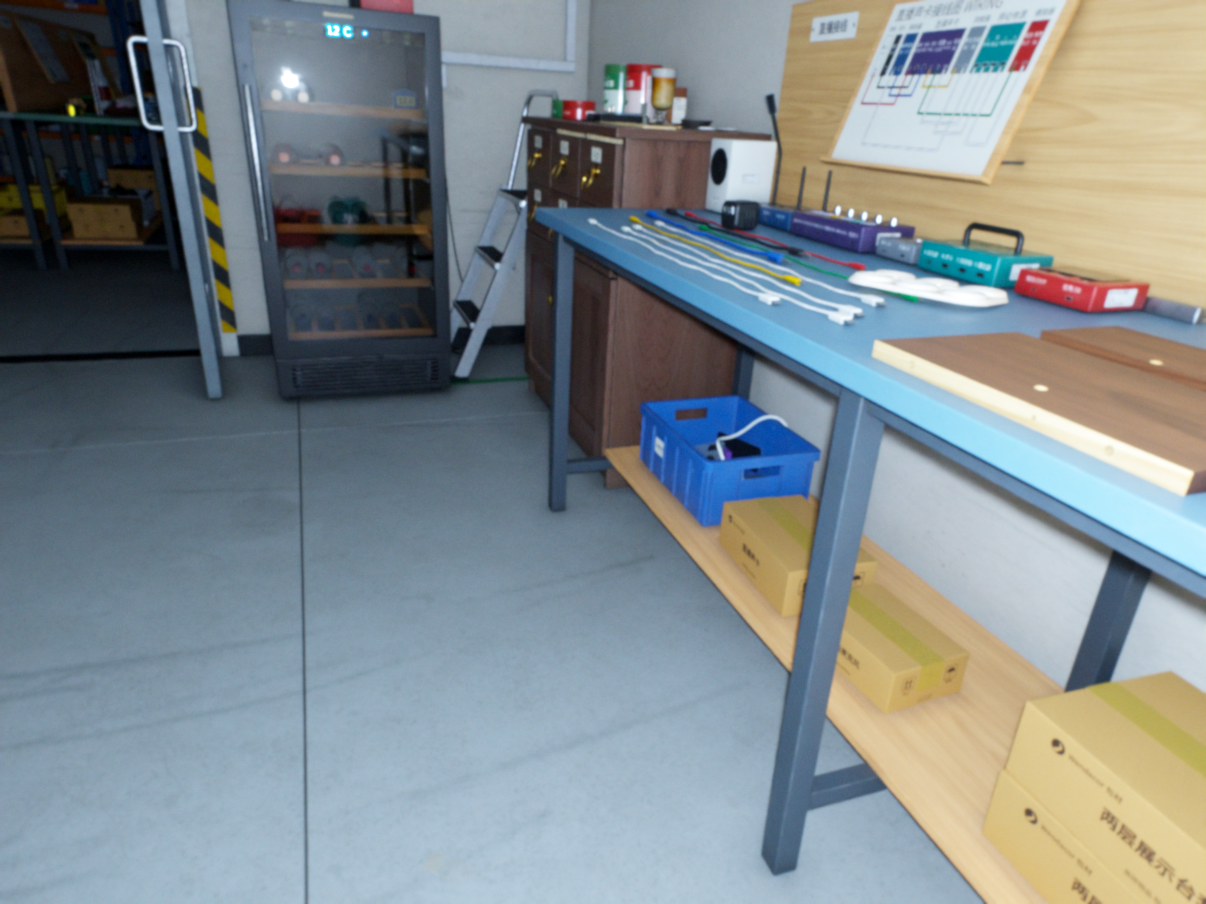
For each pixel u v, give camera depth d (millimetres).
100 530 1978
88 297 4014
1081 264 1275
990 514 1514
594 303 2247
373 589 1799
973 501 1550
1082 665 1281
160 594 1745
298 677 1520
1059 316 1073
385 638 1640
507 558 1949
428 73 2544
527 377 3243
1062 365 785
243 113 2418
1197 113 1102
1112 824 898
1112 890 906
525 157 3386
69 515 2038
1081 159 1261
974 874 1019
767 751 1406
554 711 1468
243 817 1229
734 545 1680
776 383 2173
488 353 3524
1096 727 957
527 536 2053
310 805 1254
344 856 1175
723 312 1078
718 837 1236
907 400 756
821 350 876
